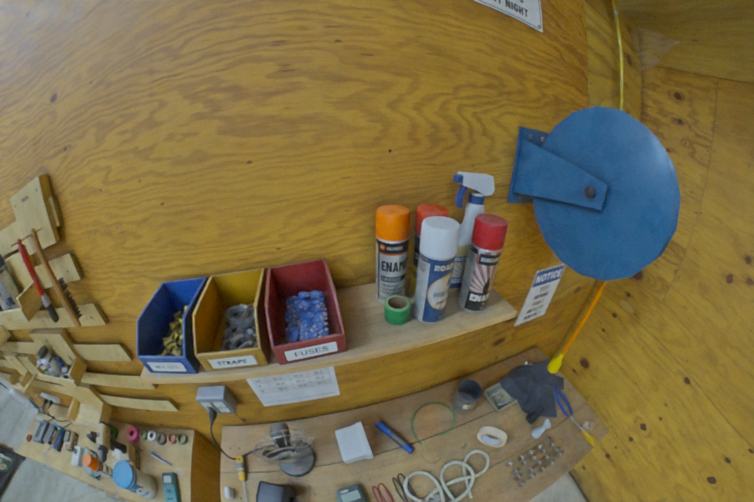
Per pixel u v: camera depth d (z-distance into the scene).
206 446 0.757
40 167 0.151
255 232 0.443
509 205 0.590
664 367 0.577
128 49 0.169
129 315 0.422
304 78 0.332
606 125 0.291
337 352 0.403
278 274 0.486
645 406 0.633
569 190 0.403
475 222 0.423
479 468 0.644
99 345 0.398
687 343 0.467
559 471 0.554
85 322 0.352
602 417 0.905
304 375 0.694
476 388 0.872
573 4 0.300
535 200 0.515
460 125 0.448
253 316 0.439
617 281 0.900
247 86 0.310
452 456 0.698
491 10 0.319
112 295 0.381
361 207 0.483
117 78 0.190
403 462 0.691
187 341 0.329
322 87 0.349
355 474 0.650
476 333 0.848
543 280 0.823
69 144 0.187
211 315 0.409
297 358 0.378
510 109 0.454
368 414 0.861
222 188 0.382
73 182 0.230
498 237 0.403
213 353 0.328
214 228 0.411
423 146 0.453
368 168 0.447
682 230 0.512
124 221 0.330
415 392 0.953
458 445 0.733
